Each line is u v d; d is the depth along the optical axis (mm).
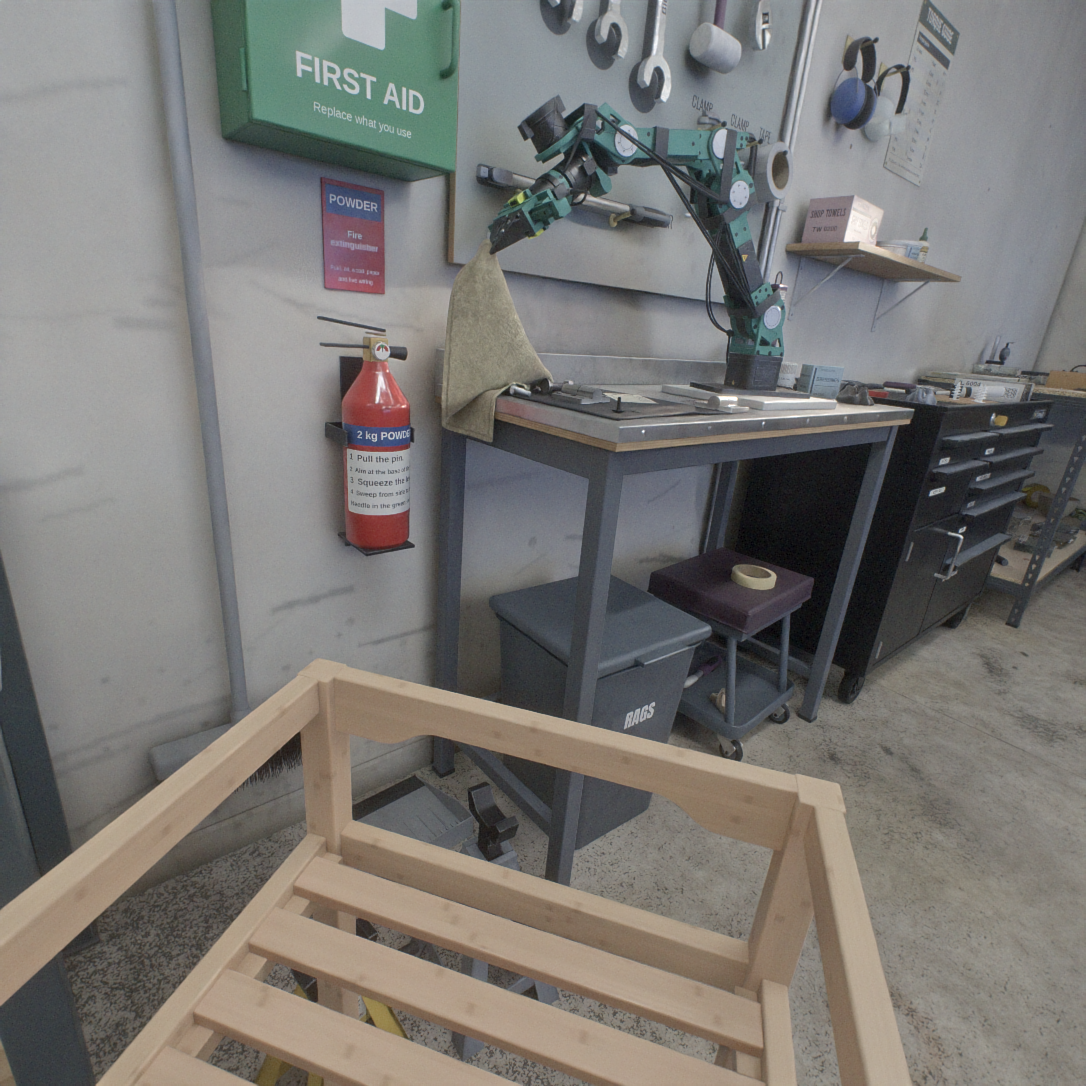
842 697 1757
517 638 1174
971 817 1384
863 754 1569
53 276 736
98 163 730
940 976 1022
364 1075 285
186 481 899
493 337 957
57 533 819
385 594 1187
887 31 1657
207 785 287
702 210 1077
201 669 1002
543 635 1089
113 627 898
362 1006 704
